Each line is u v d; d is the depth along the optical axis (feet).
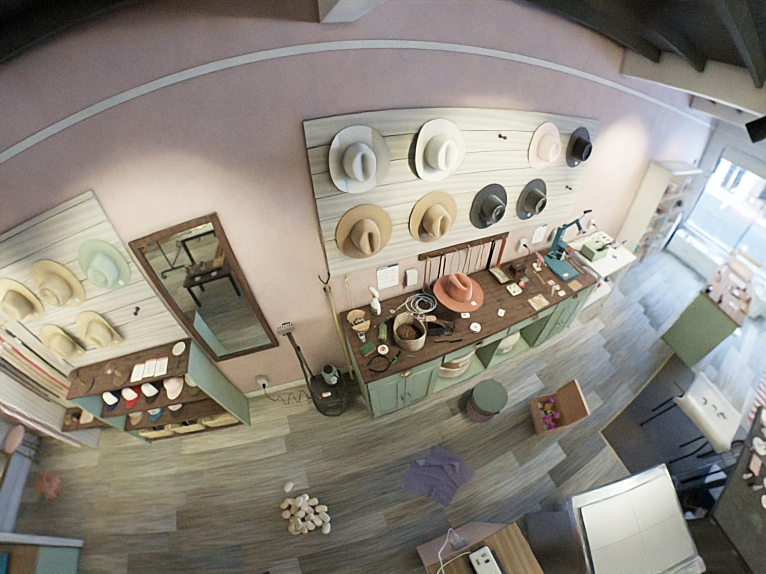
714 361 7.006
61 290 3.118
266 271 5.248
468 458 6.427
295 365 7.571
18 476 3.752
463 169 5.276
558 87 4.634
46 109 1.829
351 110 3.883
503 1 3.160
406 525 5.173
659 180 7.691
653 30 0.184
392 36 3.249
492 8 3.225
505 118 4.759
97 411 4.610
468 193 5.728
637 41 0.225
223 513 5.095
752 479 2.203
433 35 3.385
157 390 5.494
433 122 4.373
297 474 6.186
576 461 5.806
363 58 3.372
